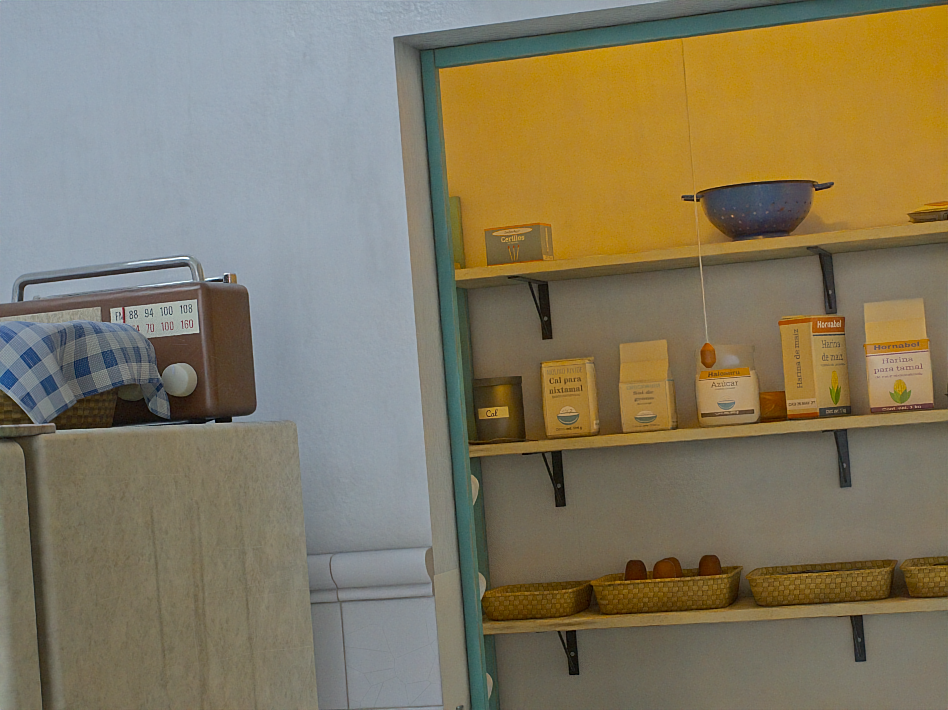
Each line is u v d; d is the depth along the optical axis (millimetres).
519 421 3880
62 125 2242
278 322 2175
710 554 3958
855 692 3883
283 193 2175
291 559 1996
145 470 1699
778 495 3925
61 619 1539
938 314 3852
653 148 3996
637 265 3806
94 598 1593
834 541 3897
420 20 2138
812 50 3918
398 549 2123
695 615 3702
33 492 1532
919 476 3857
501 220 4073
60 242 2241
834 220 3904
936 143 3856
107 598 1614
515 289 4064
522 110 4064
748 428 3681
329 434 2158
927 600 3597
